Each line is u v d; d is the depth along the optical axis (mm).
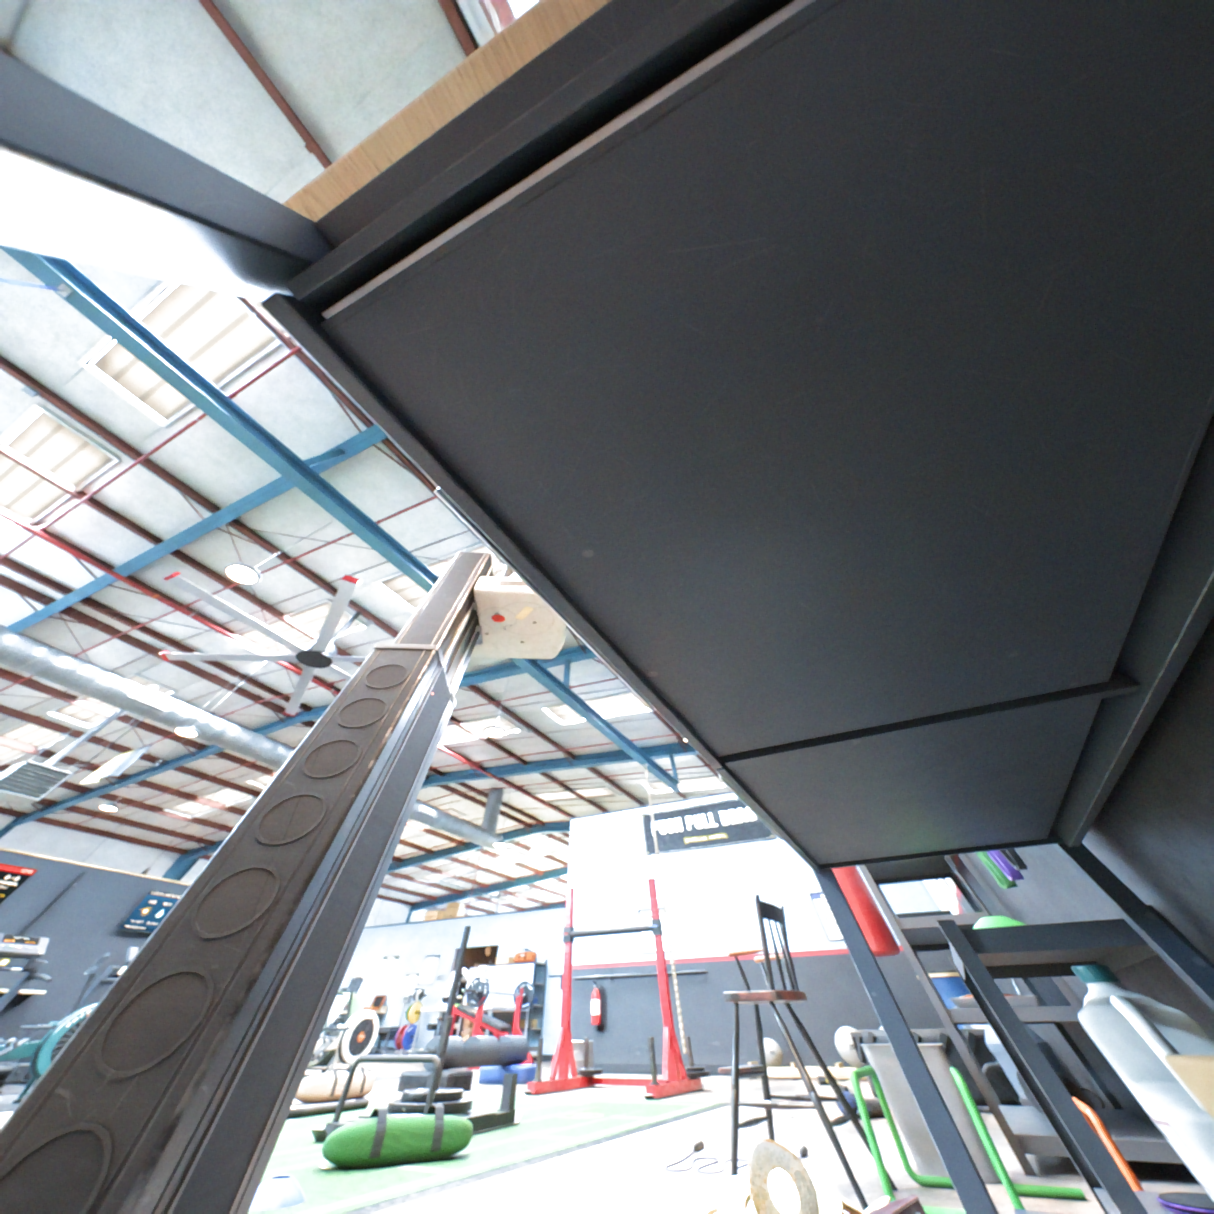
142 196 146
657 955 4392
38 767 7455
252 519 6155
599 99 191
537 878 20010
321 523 6102
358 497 5730
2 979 5742
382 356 266
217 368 4653
